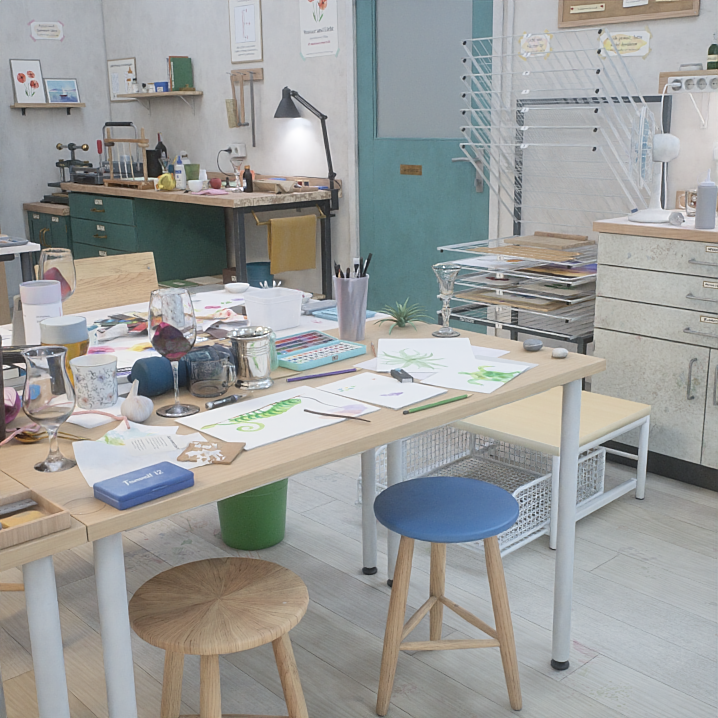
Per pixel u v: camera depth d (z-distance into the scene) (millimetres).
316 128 5118
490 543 1968
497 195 4025
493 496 2043
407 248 4779
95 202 5679
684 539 2839
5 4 6099
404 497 2047
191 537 2905
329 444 1521
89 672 2208
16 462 1464
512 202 4231
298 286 5490
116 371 1717
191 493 1338
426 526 1899
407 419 1638
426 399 1748
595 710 2038
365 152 4876
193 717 1776
